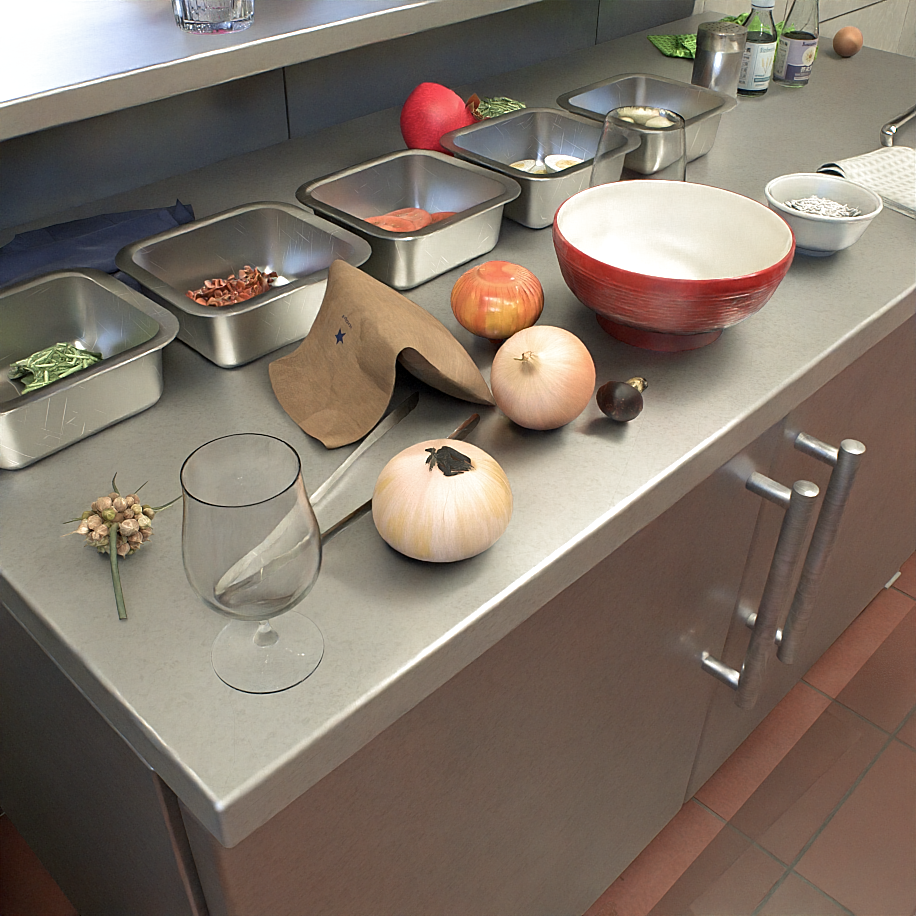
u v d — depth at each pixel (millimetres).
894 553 1495
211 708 537
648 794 1102
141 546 637
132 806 634
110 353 801
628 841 1130
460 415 754
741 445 780
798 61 1361
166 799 573
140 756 560
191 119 1117
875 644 1641
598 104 1183
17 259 911
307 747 522
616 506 673
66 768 752
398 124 1250
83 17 965
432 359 709
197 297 852
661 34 1596
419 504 593
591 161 987
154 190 1081
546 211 991
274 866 590
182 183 1097
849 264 961
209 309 746
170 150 1116
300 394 762
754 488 879
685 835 1364
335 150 1178
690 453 721
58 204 1048
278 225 899
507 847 857
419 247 873
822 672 1593
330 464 705
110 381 705
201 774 504
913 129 1265
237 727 527
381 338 704
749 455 860
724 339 847
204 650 569
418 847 725
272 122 1197
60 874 1091
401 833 694
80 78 814
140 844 672
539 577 628
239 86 1143
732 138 1227
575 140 1091
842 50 1493
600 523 661
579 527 656
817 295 911
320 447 721
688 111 1187
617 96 1204
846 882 1310
